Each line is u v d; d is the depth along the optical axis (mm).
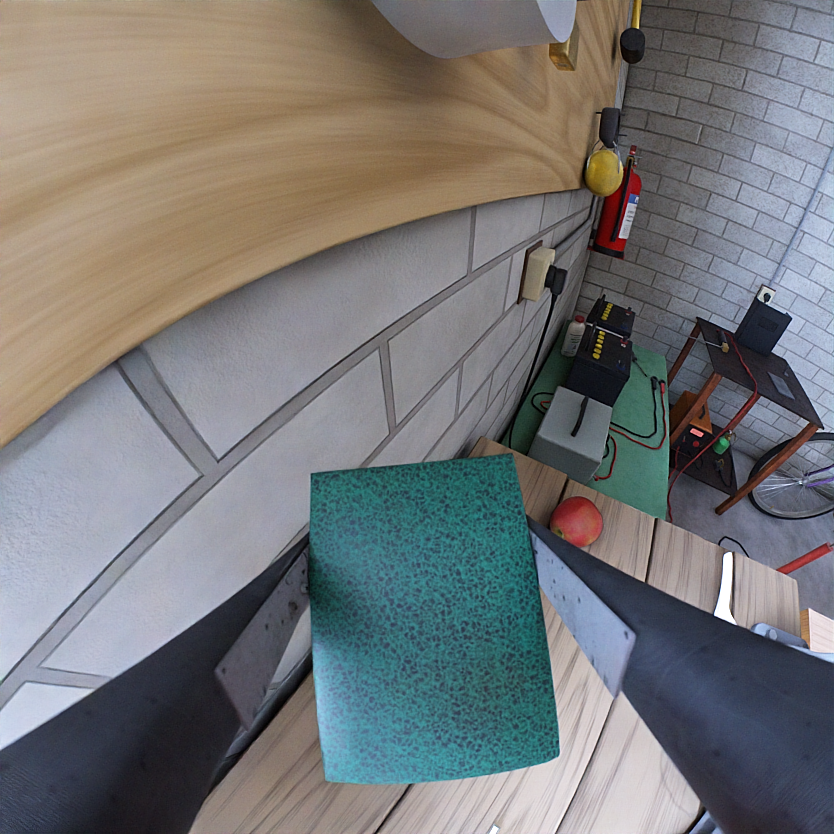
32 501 54
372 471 99
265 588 64
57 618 62
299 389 153
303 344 143
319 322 146
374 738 60
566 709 244
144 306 62
